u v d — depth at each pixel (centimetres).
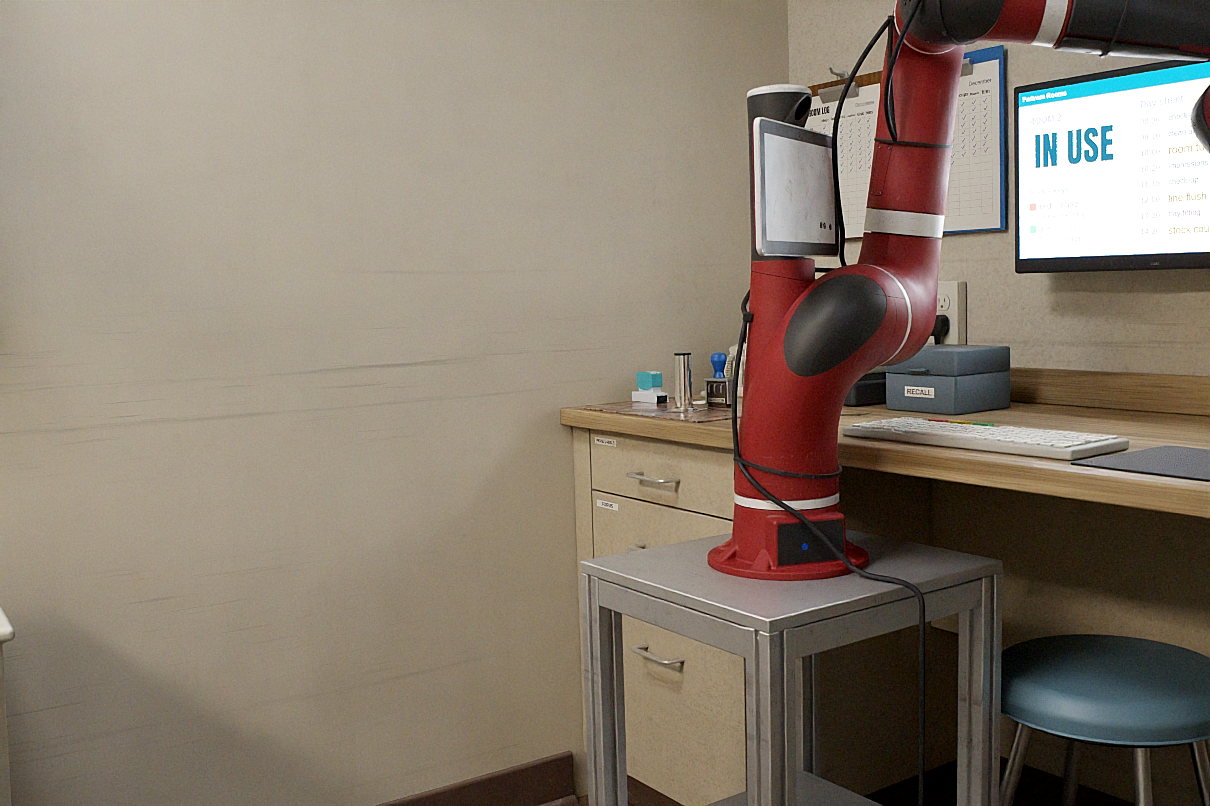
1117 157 175.3
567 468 219.9
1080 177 180.8
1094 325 191.4
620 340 224.9
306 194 188.1
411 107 197.5
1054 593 186.8
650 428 194.5
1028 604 191.1
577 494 220.0
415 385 201.2
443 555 206.2
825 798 164.9
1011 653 164.0
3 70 161.6
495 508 211.6
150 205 174.4
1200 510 117.4
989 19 136.3
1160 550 170.9
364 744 199.8
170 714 180.7
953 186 211.0
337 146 190.5
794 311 145.2
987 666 149.9
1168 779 186.1
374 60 193.2
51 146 166.0
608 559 158.3
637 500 204.4
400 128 196.6
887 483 199.8
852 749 199.2
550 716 221.2
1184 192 167.0
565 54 214.0
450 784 209.7
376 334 196.5
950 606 145.2
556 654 221.1
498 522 212.2
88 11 167.5
